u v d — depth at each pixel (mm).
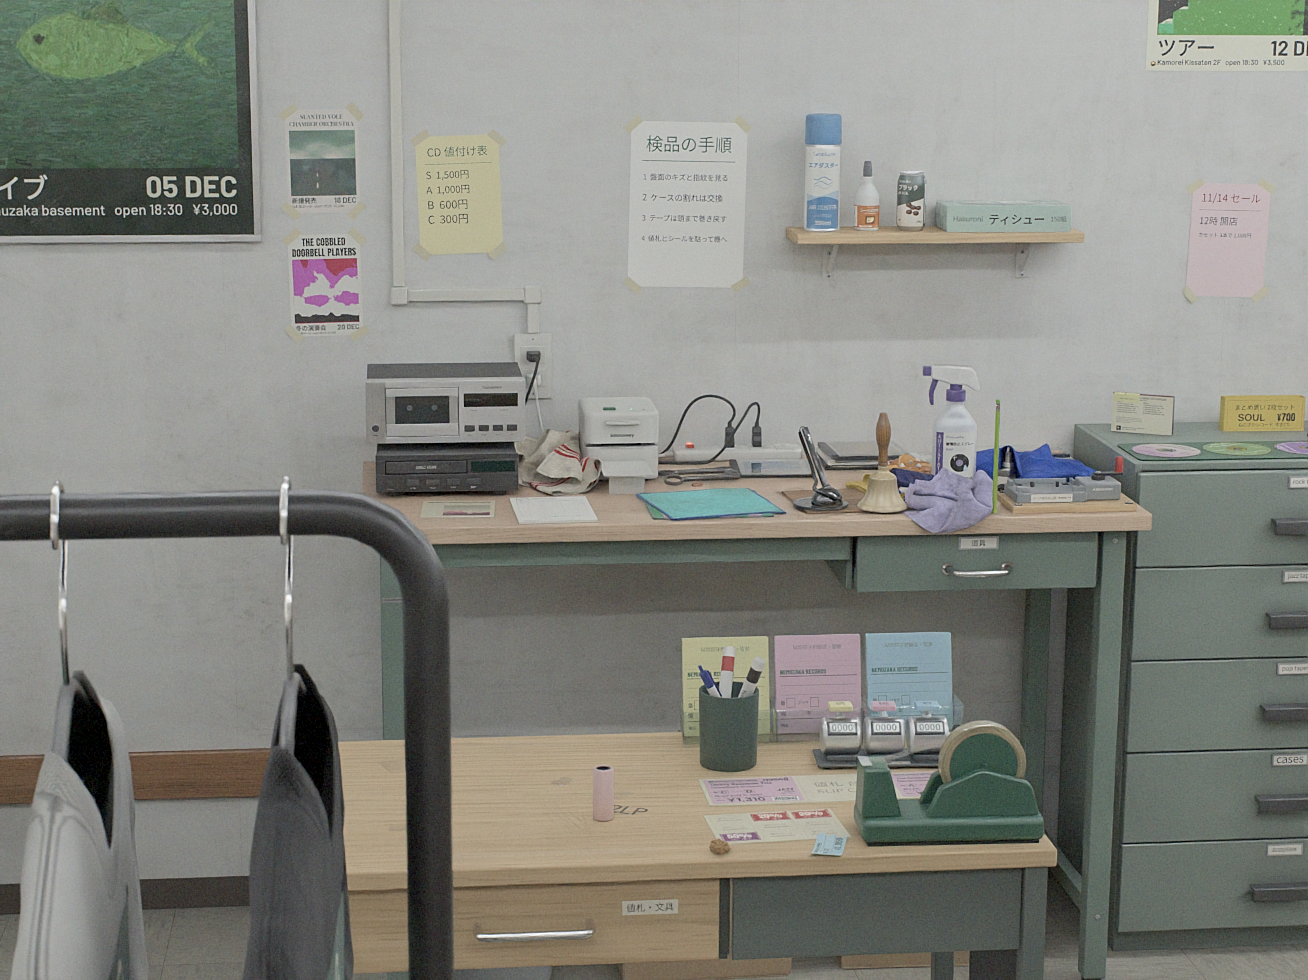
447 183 4352
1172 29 4436
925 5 4380
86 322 4335
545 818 2722
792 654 3020
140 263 4323
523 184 4368
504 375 4201
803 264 4454
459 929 2597
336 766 1375
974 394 4540
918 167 4440
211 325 4360
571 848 2630
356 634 4506
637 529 3945
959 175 4451
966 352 4521
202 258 4333
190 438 4398
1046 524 4019
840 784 2838
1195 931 4388
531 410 4455
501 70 4322
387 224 4357
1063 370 4549
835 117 4314
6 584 4416
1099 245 4507
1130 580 4236
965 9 4389
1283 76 4478
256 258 4344
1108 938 4427
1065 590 4639
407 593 1285
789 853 2618
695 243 4423
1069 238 4363
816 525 3977
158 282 4334
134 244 4315
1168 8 4427
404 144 4331
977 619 4632
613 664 4572
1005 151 4451
